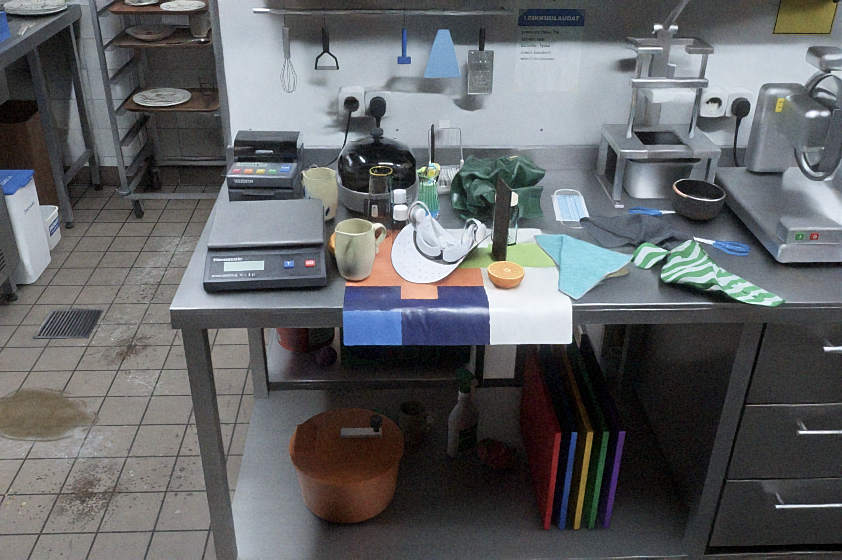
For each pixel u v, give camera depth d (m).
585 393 1.986
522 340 1.522
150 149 4.066
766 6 1.974
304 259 1.588
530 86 2.044
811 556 1.935
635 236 1.763
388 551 1.913
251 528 1.968
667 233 1.786
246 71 1.996
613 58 2.020
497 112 2.074
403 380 2.500
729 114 2.056
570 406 1.989
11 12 3.596
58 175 3.692
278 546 1.921
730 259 1.708
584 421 1.855
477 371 2.494
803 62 2.046
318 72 2.005
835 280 1.636
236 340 3.029
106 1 3.848
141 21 3.900
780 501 1.808
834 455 1.781
